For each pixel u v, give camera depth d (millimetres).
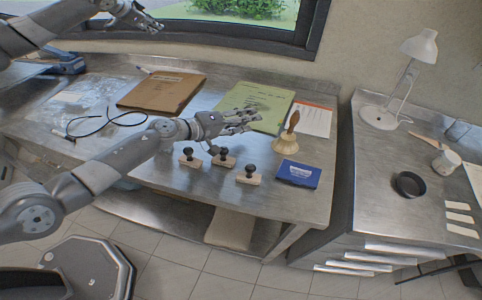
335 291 1097
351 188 627
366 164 670
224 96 860
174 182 577
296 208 547
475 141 830
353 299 1053
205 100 850
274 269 1200
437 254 536
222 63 973
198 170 611
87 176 347
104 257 933
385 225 518
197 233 1145
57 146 630
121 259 954
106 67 1038
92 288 810
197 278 1130
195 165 597
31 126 689
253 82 975
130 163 411
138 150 423
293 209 545
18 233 244
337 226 647
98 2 425
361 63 815
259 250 1101
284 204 553
